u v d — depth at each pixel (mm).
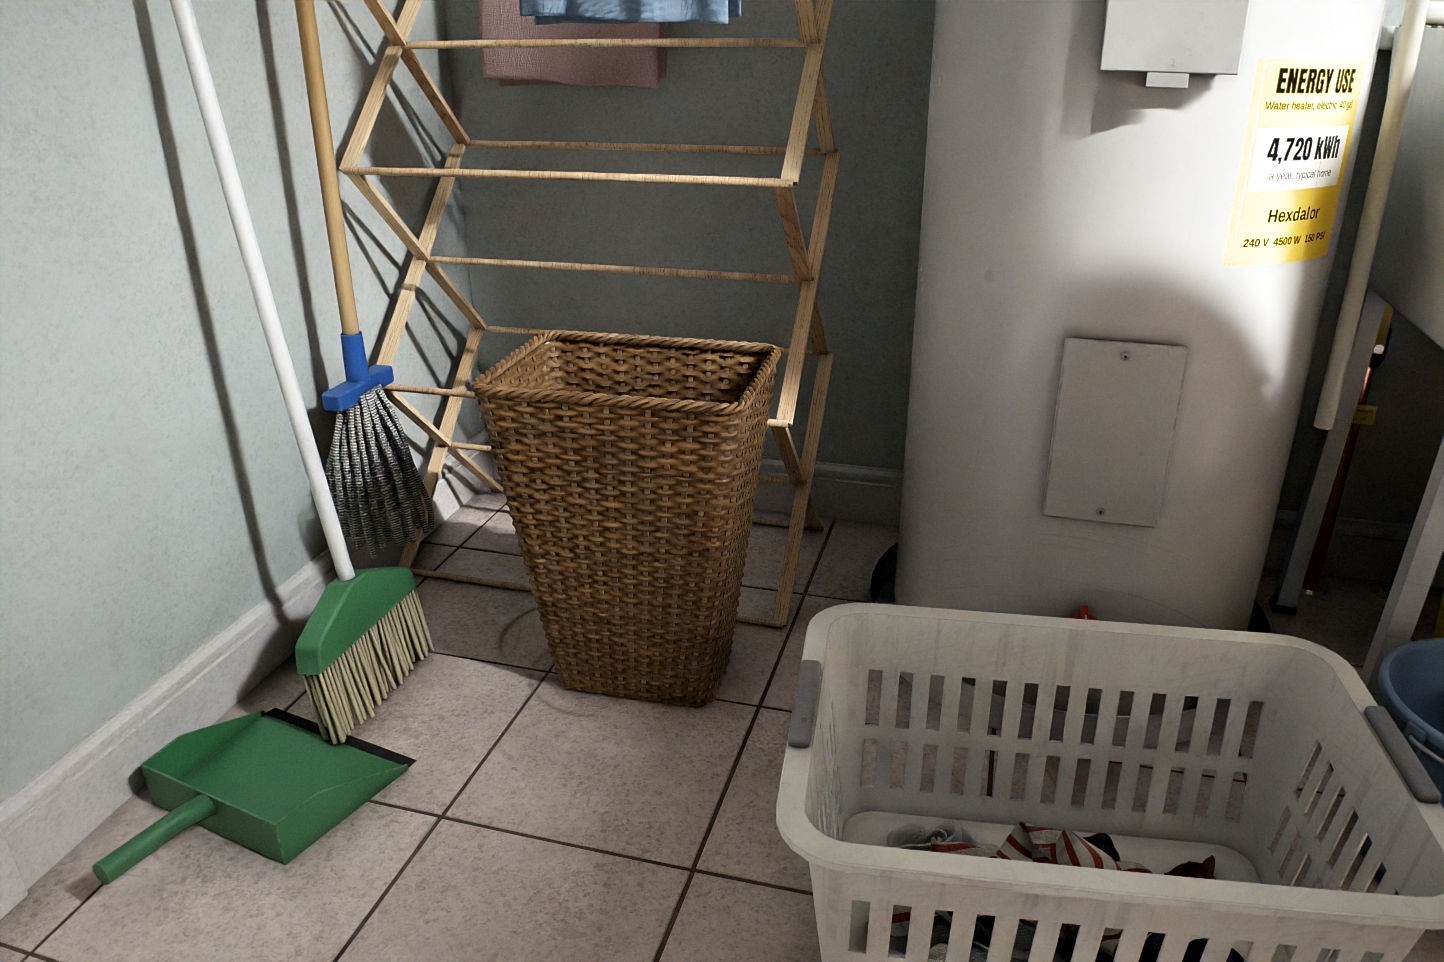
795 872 1137
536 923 1073
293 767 1293
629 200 1805
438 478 1807
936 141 1255
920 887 832
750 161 1721
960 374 1280
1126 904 804
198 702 1344
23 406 1060
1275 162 1054
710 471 1206
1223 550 1261
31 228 1044
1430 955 1011
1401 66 1073
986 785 1264
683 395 1414
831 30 1604
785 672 1486
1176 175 1058
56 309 1086
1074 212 1109
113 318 1162
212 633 1378
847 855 808
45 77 1036
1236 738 1109
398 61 1643
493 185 1862
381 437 1496
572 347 1432
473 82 1793
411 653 1485
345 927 1066
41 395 1080
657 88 1633
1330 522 1626
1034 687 1351
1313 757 1297
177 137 1221
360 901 1098
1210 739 1336
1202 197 1064
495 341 1991
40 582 1103
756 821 1211
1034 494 1252
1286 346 1169
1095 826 1171
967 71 1161
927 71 1591
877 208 1697
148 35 1157
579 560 1318
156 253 1212
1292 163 1061
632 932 1062
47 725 1129
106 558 1189
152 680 1279
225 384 1352
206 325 1306
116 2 1108
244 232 1193
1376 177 1123
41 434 1085
